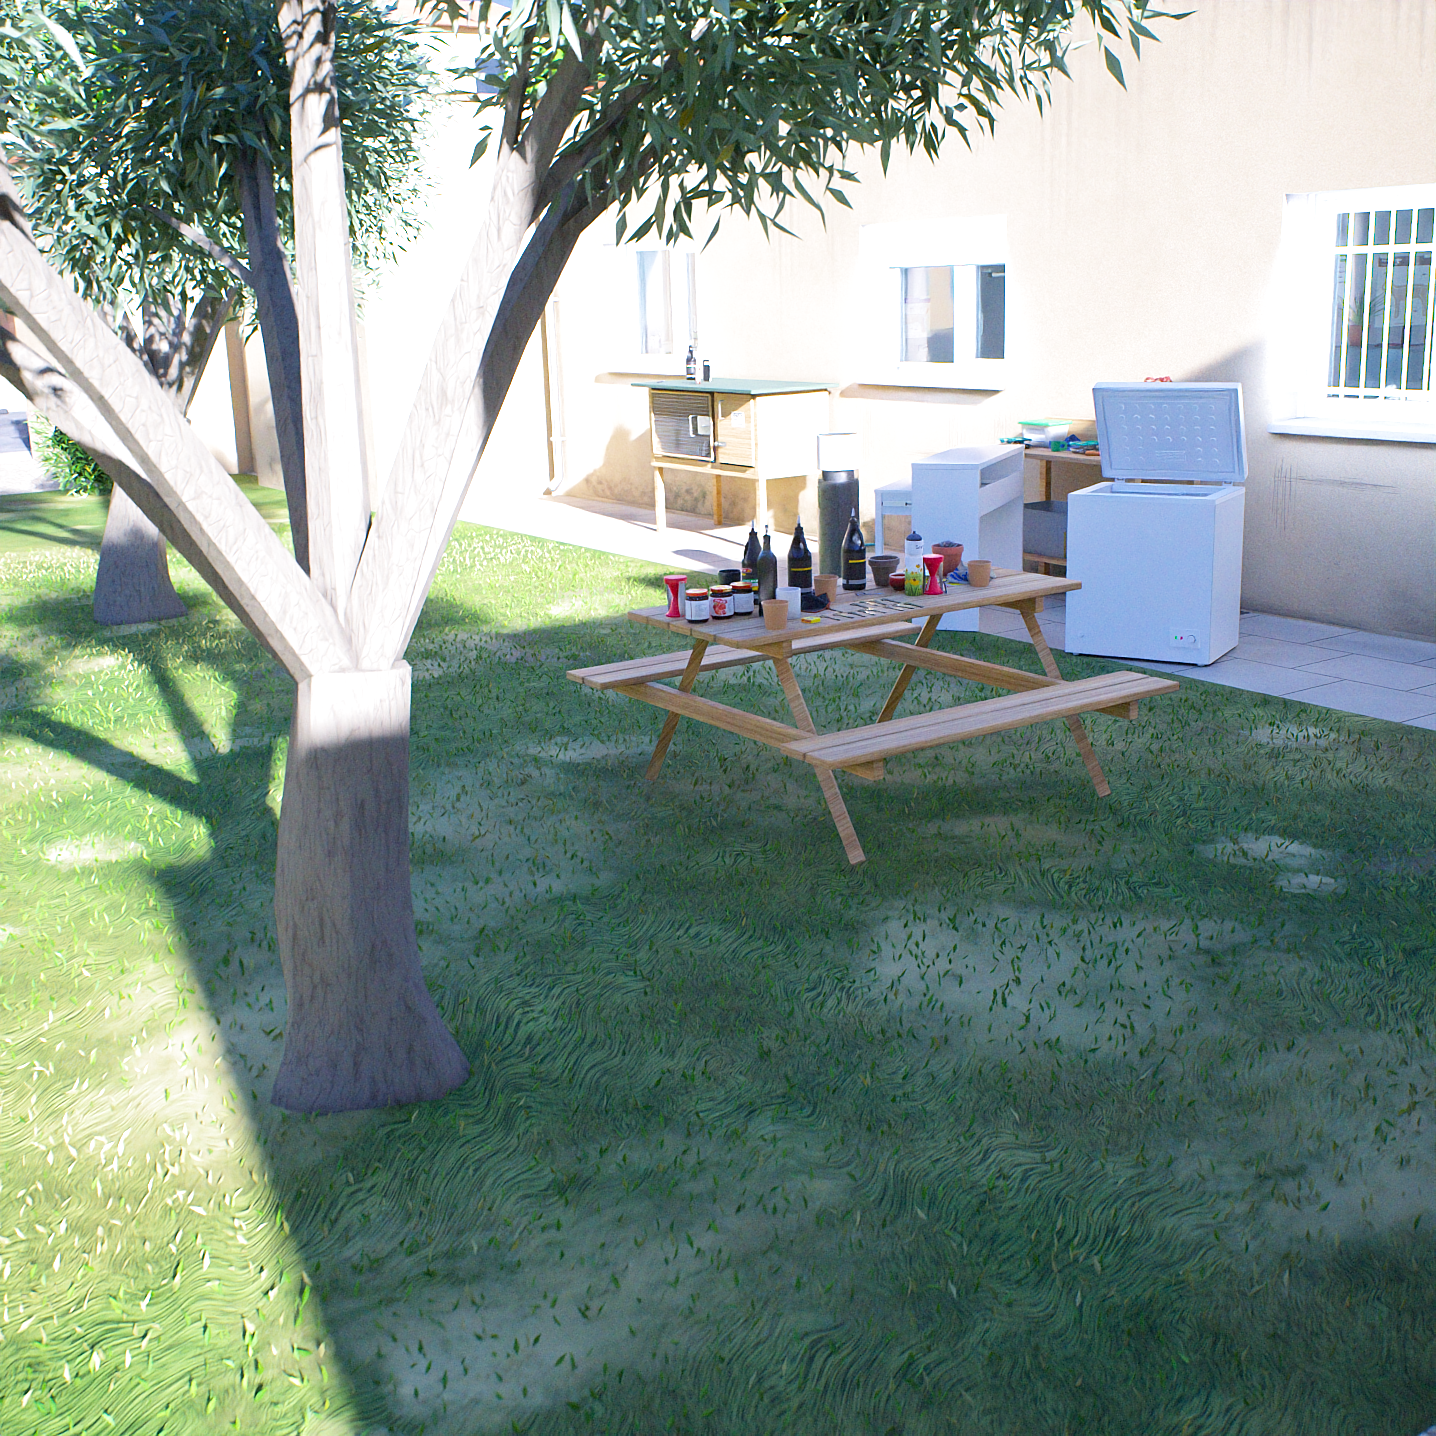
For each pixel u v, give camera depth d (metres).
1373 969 4.493
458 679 8.197
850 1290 3.149
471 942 4.889
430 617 9.779
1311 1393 2.819
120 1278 3.267
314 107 3.457
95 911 5.241
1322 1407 2.783
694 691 7.757
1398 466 8.254
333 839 3.791
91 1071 4.151
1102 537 8.038
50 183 4.686
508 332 3.865
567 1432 2.785
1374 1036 4.105
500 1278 3.225
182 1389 2.928
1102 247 9.577
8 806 6.370
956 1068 4.013
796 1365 2.937
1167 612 7.954
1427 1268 3.156
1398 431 8.175
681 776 6.462
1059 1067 4.001
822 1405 2.830
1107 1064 4.008
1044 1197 3.437
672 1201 3.474
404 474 3.597
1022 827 5.735
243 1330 3.089
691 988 4.455
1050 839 5.605
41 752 7.121
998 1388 2.858
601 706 7.577
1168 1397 2.821
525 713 7.499
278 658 3.820
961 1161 3.592
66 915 5.215
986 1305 3.089
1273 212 8.604
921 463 8.765
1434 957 4.544
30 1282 3.264
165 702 7.932
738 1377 2.910
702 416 11.986
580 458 14.927
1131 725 6.966
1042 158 9.841
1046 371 10.095
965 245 10.791
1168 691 5.746
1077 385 9.908
